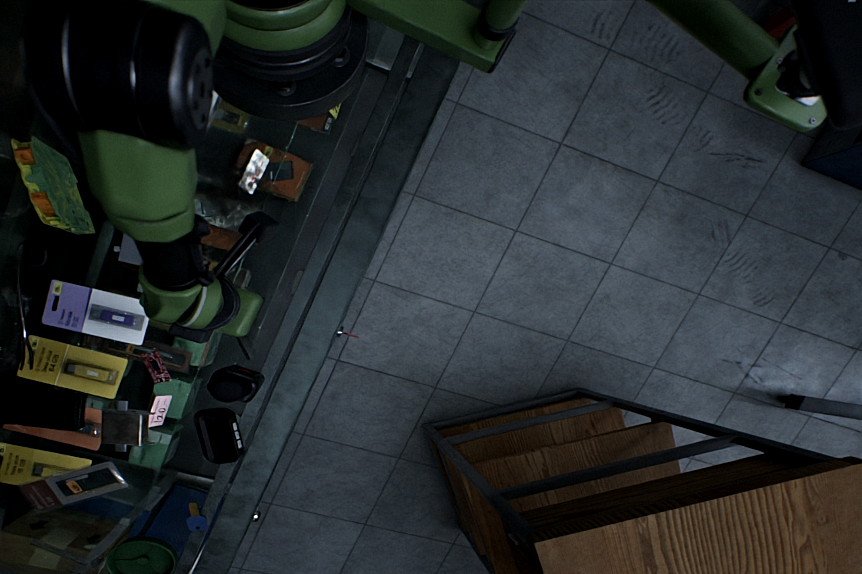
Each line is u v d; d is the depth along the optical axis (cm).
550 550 80.5
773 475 84.5
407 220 155.5
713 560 84.5
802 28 27.1
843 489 83.3
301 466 174.2
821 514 84.2
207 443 70.3
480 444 151.9
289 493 176.5
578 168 156.6
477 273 162.3
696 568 84.6
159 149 27.5
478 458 153.1
